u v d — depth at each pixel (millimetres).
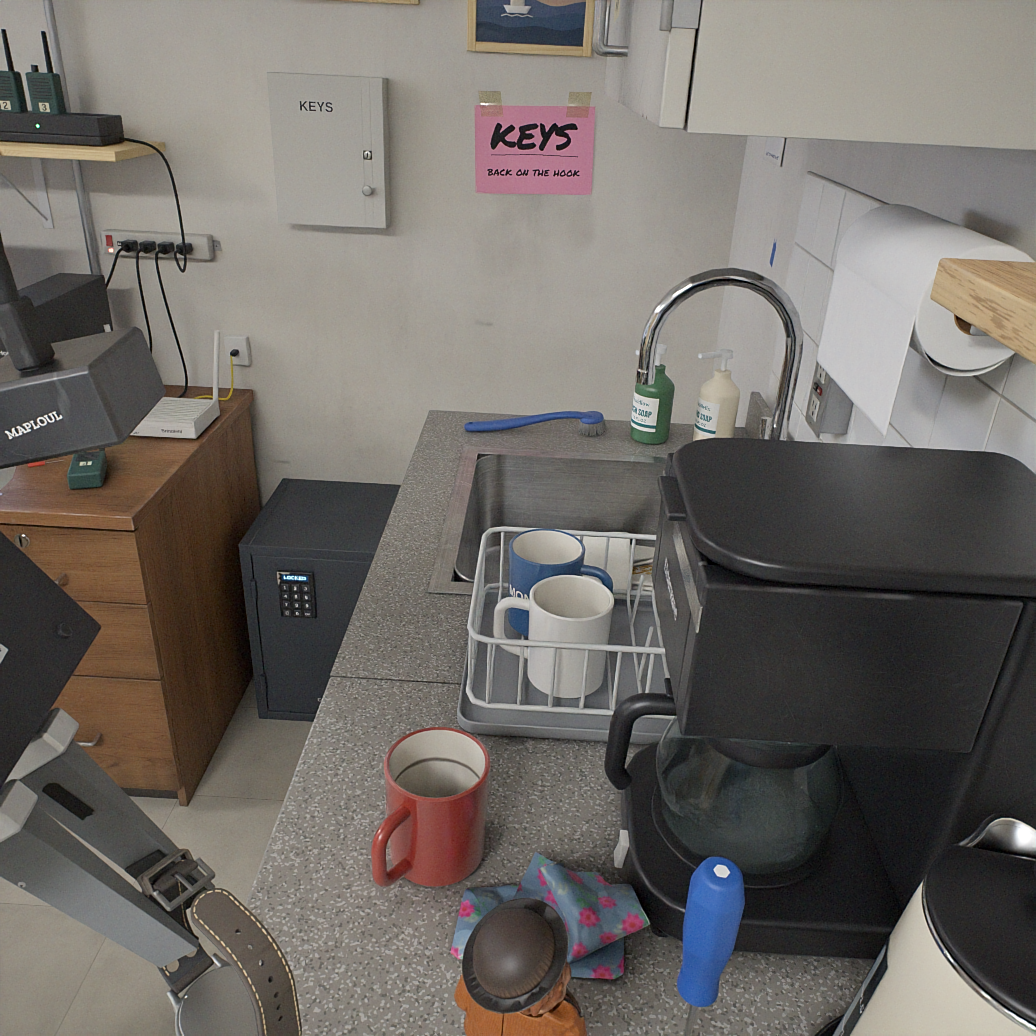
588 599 890
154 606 1707
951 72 595
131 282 2100
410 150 1944
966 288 363
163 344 2167
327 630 2077
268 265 2070
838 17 583
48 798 338
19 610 331
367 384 2194
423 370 2172
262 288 2095
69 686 1774
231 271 2080
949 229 746
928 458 645
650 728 863
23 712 308
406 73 1875
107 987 1559
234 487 2124
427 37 1843
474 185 1972
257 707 2189
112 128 1829
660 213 1984
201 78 1894
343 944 643
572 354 2140
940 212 942
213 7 1832
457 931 653
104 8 1841
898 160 1064
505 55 1852
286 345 2156
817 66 597
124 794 349
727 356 1463
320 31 1845
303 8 1827
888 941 484
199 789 1985
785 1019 607
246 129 1937
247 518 2233
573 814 765
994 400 794
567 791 789
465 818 663
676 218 1988
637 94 798
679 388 2168
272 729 2172
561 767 815
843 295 880
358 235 2031
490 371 2167
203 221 2030
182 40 1862
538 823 754
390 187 1981
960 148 904
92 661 1743
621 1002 612
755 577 505
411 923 661
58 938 1640
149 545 1669
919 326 708
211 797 1966
